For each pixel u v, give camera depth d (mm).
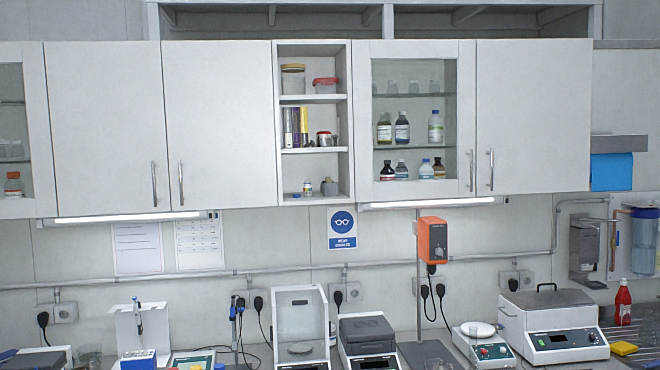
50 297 2079
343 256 2229
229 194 1815
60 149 1722
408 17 6178
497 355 1912
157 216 1831
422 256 1894
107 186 1756
